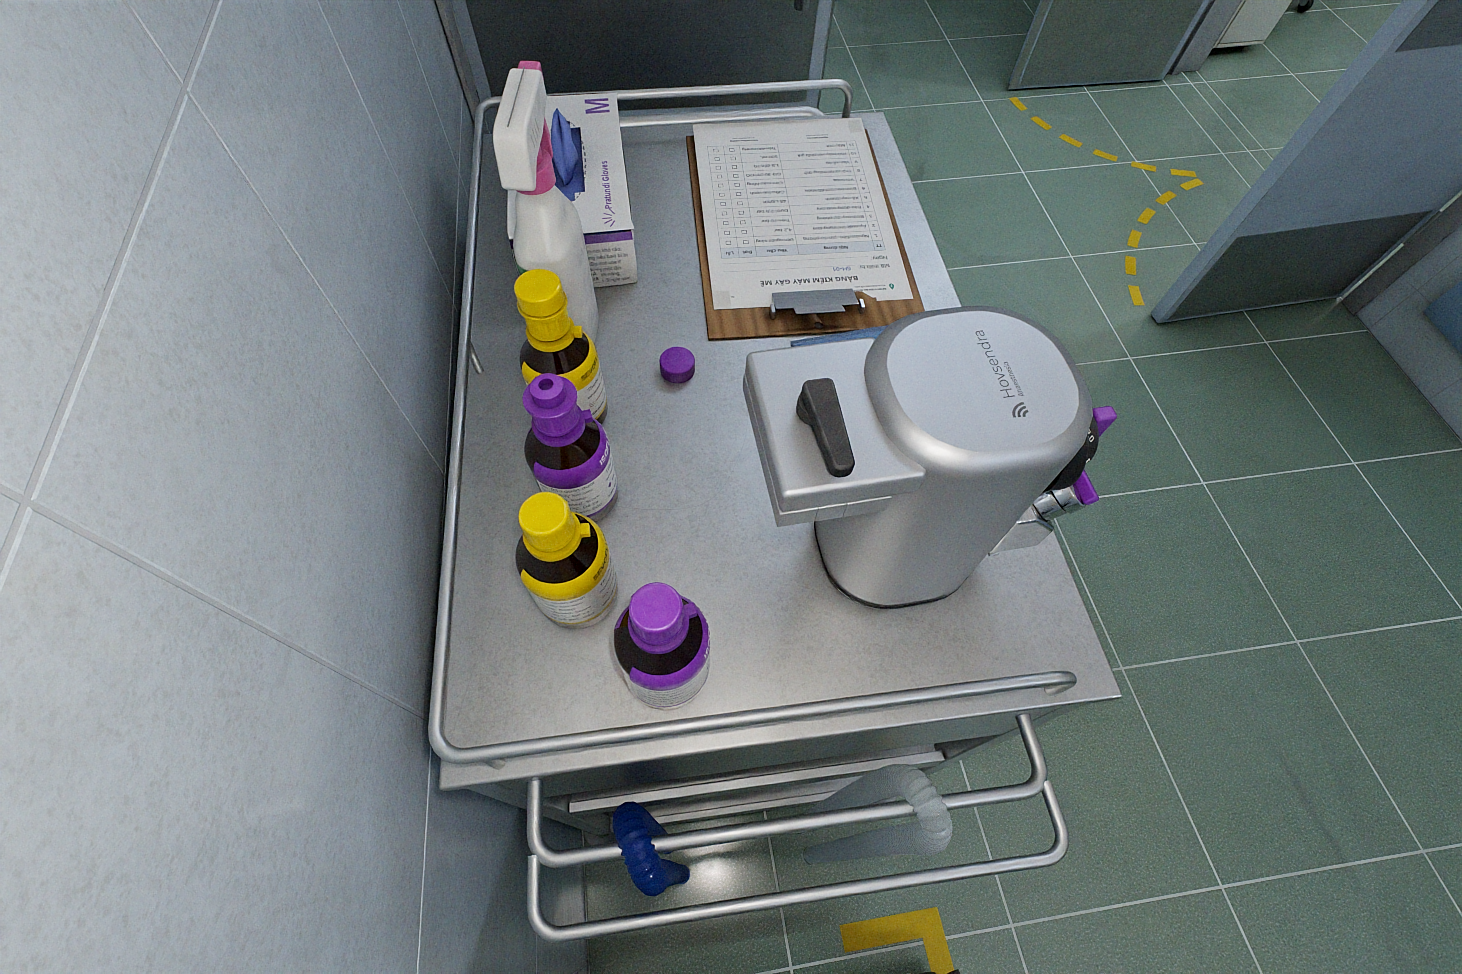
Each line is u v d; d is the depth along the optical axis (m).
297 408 0.432
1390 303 1.870
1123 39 2.363
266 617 0.372
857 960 1.178
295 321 0.443
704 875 1.235
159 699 0.290
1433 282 1.768
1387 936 1.219
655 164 0.814
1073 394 0.372
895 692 0.465
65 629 0.250
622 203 0.677
